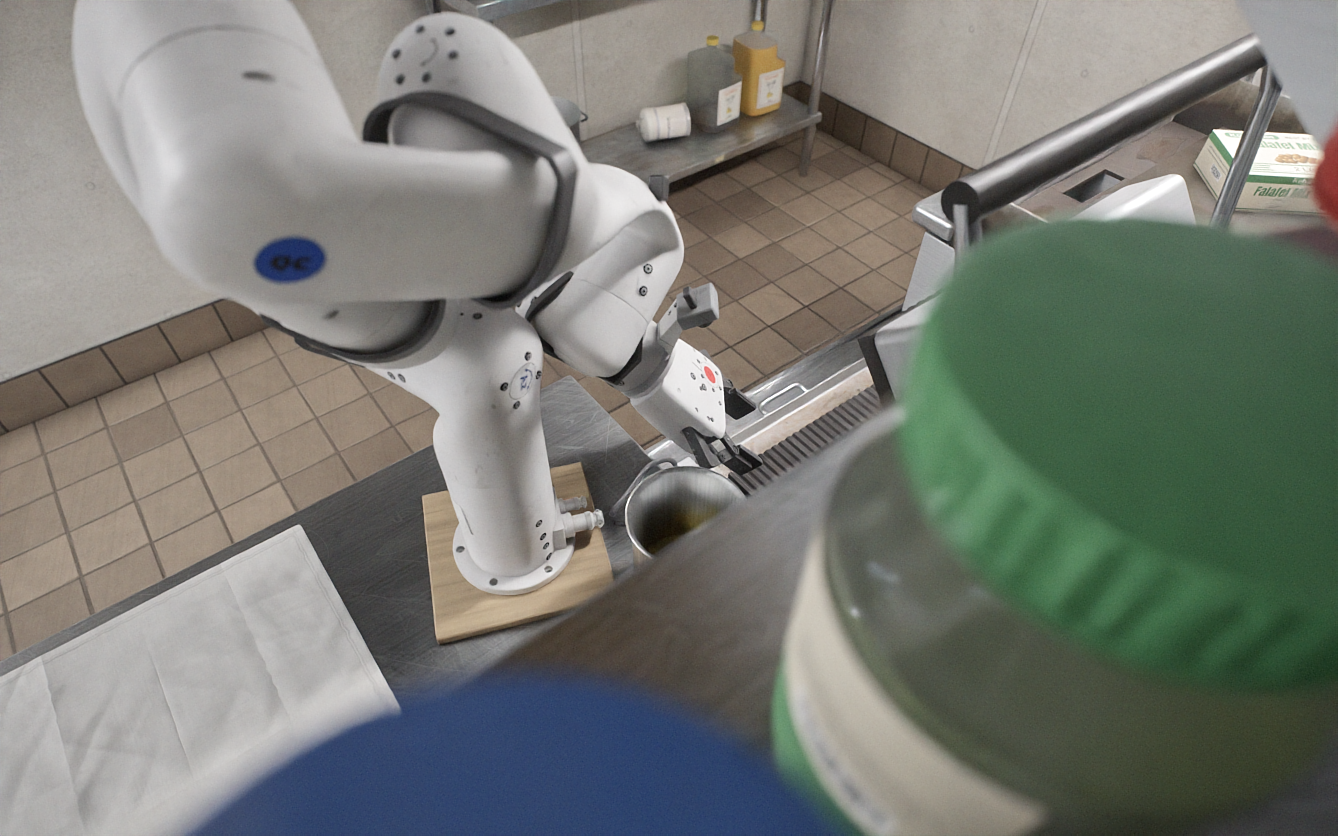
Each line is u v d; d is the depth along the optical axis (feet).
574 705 0.258
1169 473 0.322
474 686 0.262
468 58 1.214
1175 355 0.368
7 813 2.149
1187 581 0.295
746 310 8.141
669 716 0.255
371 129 1.230
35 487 6.626
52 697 2.363
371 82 7.147
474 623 2.490
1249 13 0.916
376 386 7.417
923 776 0.455
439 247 1.108
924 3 8.597
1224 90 4.305
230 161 0.894
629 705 0.258
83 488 6.616
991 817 0.437
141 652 2.461
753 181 9.798
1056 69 7.787
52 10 5.510
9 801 2.169
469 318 1.894
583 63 8.375
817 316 8.076
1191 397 0.350
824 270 8.589
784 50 10.052
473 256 1.156
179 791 2.185
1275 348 0.372
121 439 6.983
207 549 6.211
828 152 10.271
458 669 2.427
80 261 6.578
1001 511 0.336
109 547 6.227
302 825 0.234
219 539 6.274
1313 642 0.293
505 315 1.934
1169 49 6.926
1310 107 0.911
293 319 1.438
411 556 2.700
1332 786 0.757
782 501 0.983
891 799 0.501
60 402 7.152
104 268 6.723
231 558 2.688
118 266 6.782
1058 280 0.406
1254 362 0.365
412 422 7.111
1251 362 0.365
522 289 1.314
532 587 2.549
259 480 6.669
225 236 0.931
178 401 7.290
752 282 8.455
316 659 2.445
